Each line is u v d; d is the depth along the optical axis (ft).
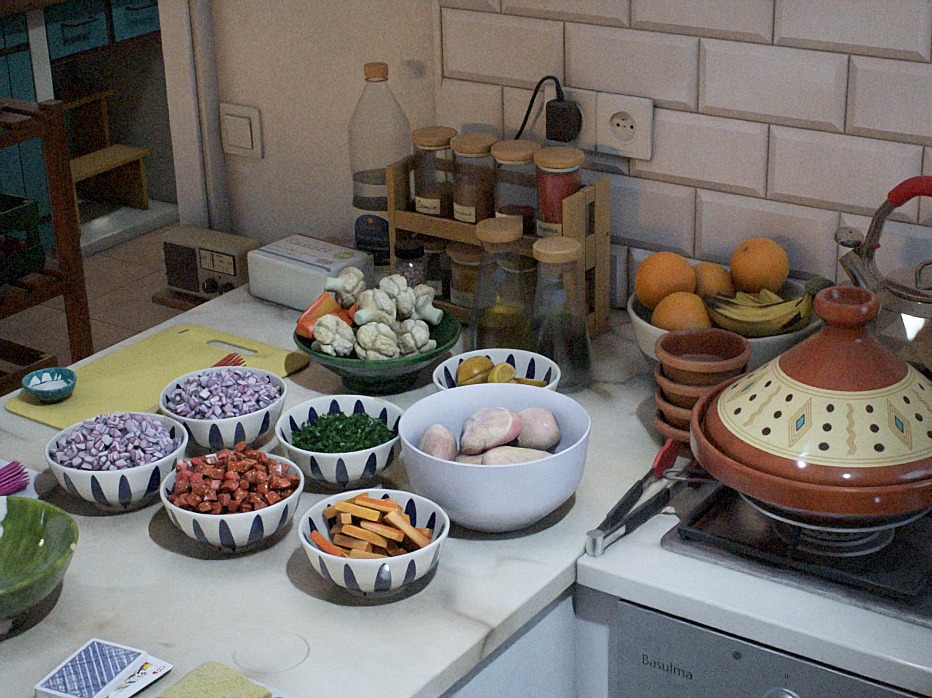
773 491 5.304
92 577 5.676
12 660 5.229
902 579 5.478
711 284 6.952
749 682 5.441
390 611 5.427
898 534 5.746
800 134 6.953
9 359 13.612
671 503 6.035
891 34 6.576
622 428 6.607
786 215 7.105
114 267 17.569
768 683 5.398
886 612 5.316
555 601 5.725
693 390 6.184
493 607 5.431
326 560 5.344
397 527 5.416
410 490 6.183
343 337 6.807
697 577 5.565
